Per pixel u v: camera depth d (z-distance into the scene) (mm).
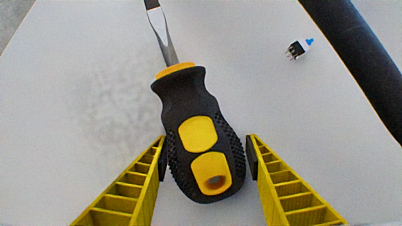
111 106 189
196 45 194
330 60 193
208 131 153
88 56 194
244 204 181
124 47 194
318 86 191
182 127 155
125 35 195
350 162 184
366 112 188
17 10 967
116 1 199
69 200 182
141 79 192
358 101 189
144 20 197
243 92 190
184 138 154
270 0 198
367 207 180
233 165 152
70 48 195
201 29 196
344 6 95
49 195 182
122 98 190
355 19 95
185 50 194
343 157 185
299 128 187
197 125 154
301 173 184
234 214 181
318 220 105
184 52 194
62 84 191
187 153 151
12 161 185
